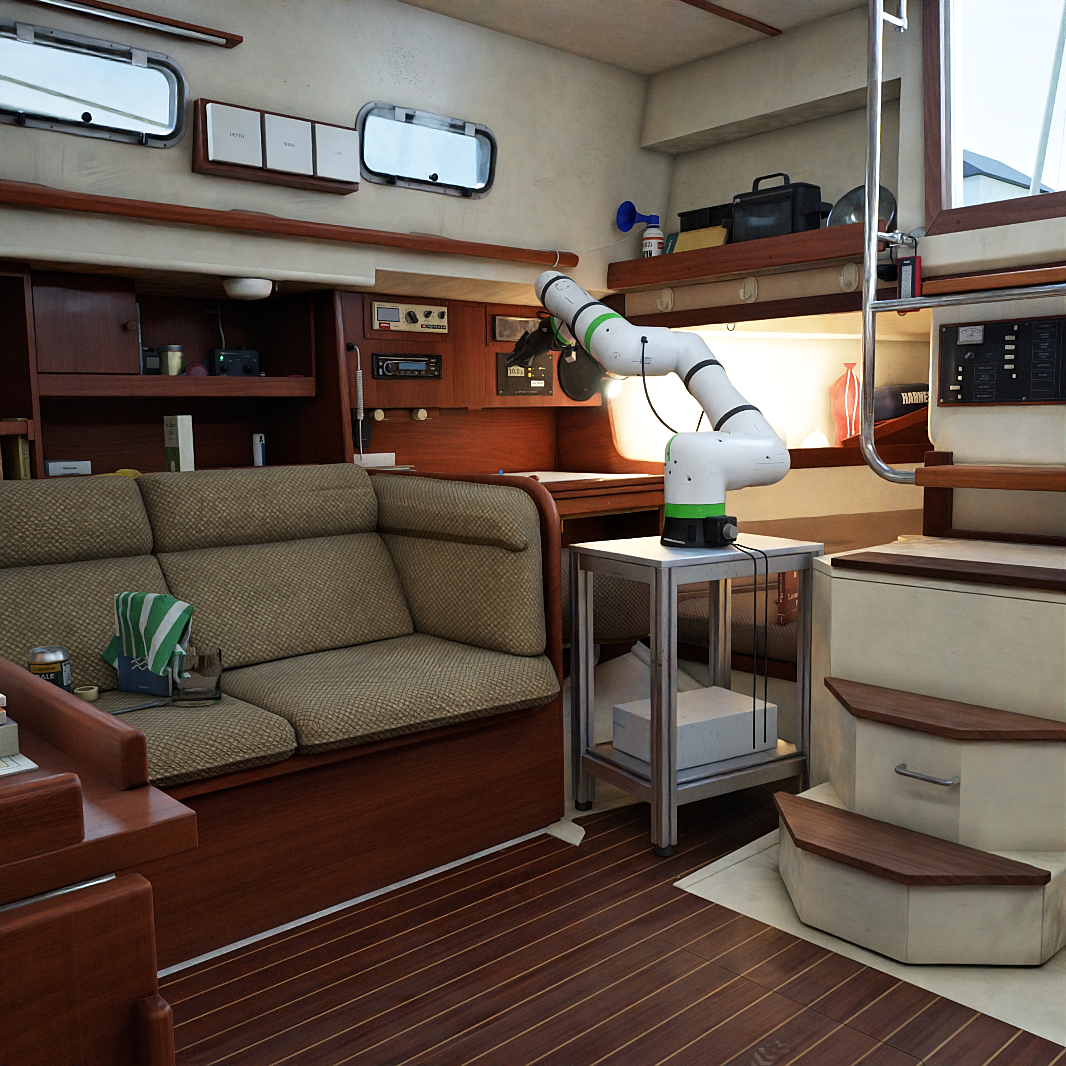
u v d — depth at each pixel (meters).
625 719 2.401
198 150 2.357
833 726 2.164
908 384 3.989
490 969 1.774
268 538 2.417
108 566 2.162
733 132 3.135
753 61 2.955
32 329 2.363
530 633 2.250
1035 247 2.412
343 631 2.354
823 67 2.798
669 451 2.335
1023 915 1.732
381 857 2.080
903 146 2.653
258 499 2.397
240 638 2.200
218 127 2.339
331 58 2.543
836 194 2.989
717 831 2.343
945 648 2.015
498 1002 1.674
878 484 3.773
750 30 2.858
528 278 3.137
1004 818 1.841
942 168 2.570
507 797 2.295
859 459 3.763
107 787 0.532
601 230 3.280
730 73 3.015
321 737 1.863
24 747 0.600
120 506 2.191
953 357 2.597
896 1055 1.519
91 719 0.555
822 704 2.265
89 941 0.447
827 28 2.779
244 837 1.875
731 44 2.964
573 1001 1.673
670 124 3.191
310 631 2.305
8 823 0.442
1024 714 1.915
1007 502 2.522
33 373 2.371
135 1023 0.462
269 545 2.418
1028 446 2.476
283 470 2.497
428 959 1.810
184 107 2.339
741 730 2.370
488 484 2.496
